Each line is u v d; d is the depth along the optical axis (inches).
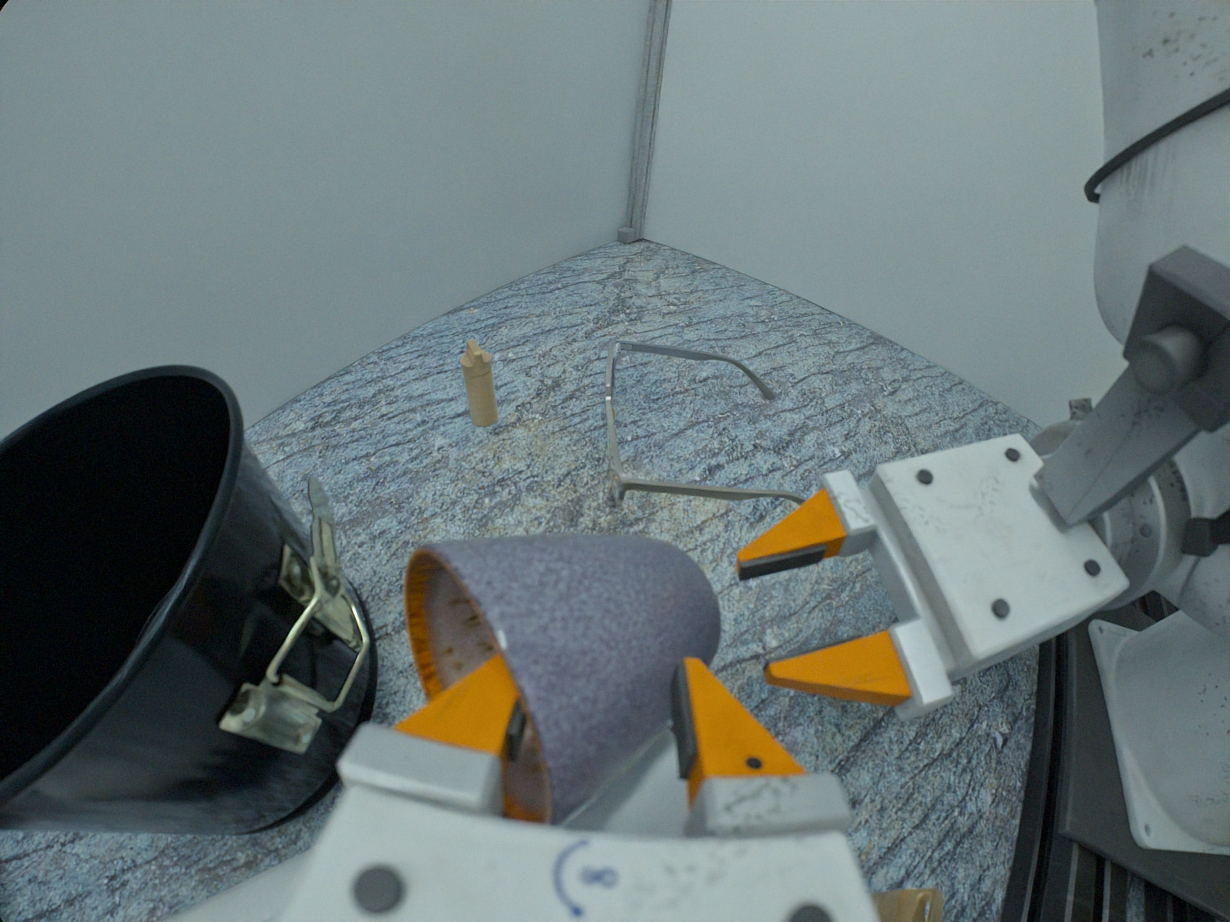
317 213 10.00
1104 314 4.50
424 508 10.19
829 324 18.90
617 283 19.16
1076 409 4.74
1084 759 5.11
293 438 11.24
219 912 2.77
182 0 4.37
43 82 3.37
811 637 8.84
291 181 8.83
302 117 8.02
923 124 12.44
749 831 2.17
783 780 2.53
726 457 12.31
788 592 9.58
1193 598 3.41
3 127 3.21
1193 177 2.41
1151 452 3.06
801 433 13.35
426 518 10.01
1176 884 3.29
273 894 3.16
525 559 4.03
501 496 10.68
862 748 7.17
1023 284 13.46
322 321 12.02
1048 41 7.98
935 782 6.57
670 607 4.58
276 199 8.76
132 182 5.59
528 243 17.99
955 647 3.91
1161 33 2.05
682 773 3.00
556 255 19.90
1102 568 3.69
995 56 9.33
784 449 12.78
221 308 8.96
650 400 13.67
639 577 4.60
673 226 22.19
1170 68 2.14
